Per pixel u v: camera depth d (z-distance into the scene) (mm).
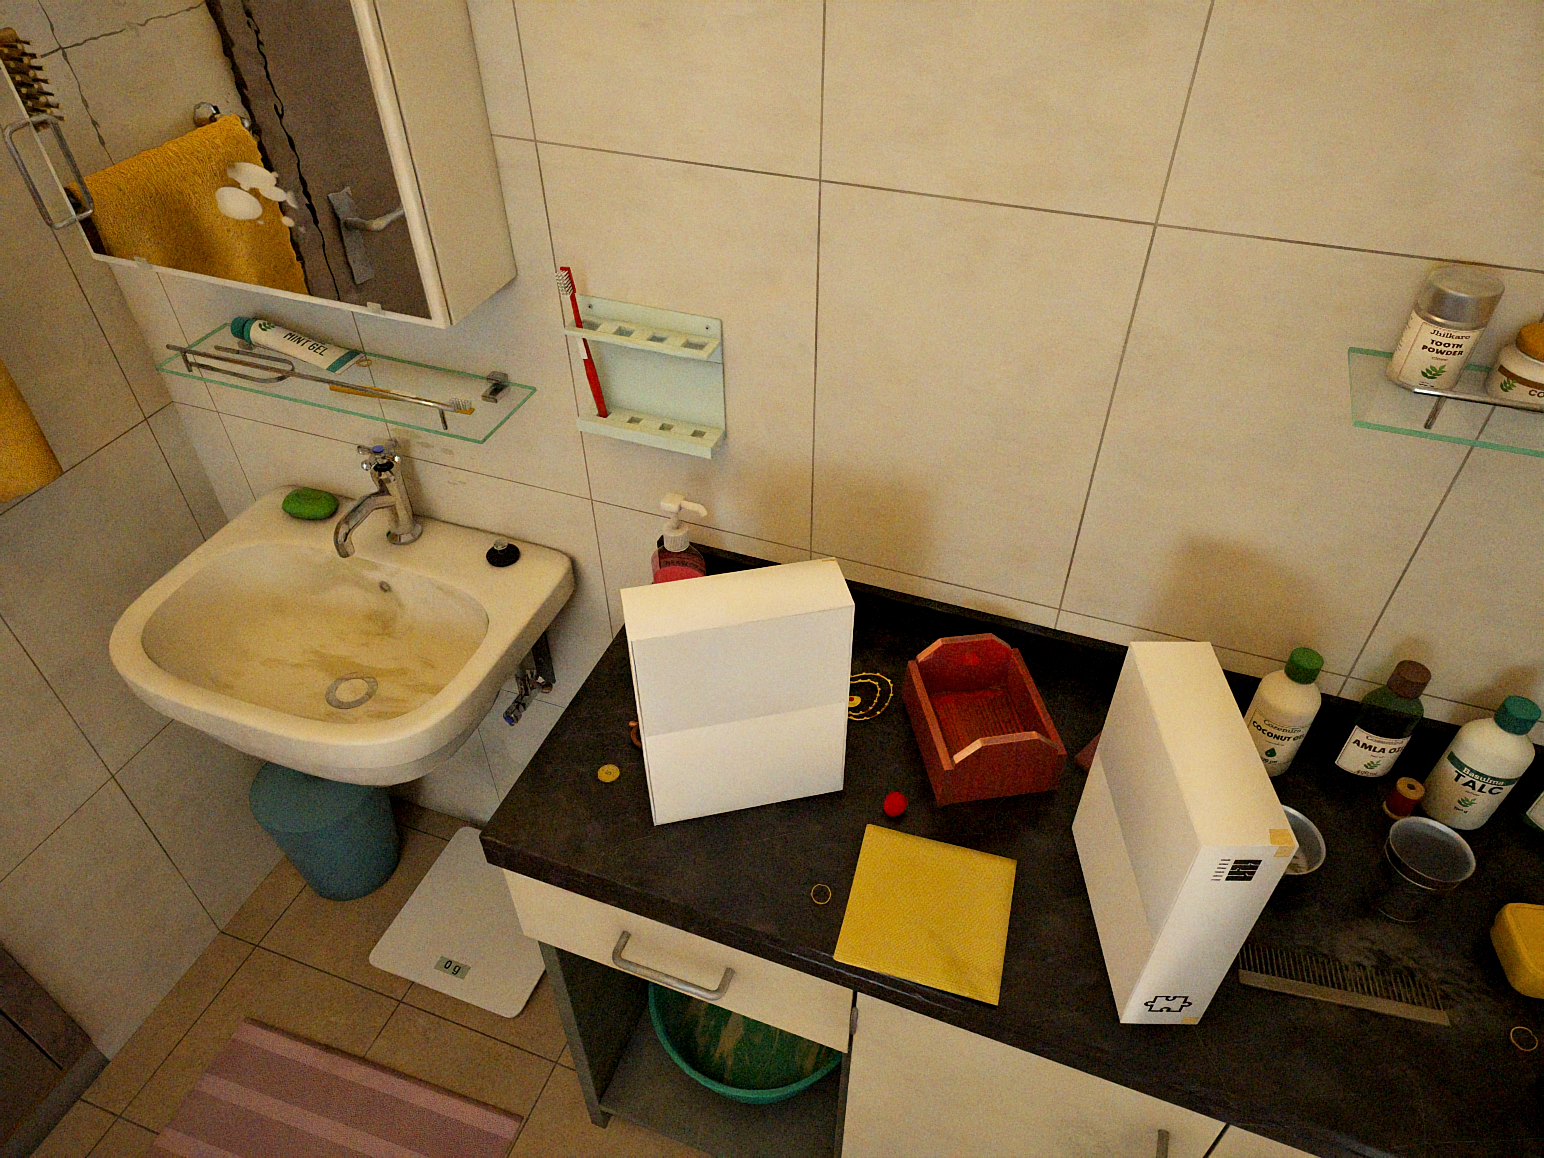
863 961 944
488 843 1058
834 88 907
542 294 1161
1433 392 775
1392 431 800
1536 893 1006
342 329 1306
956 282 980
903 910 982
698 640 903
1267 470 990
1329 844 1046
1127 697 887
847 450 1148
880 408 1098
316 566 1456
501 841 1052
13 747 1415
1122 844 902
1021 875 1019
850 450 1147
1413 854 986
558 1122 1631
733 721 984
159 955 1753
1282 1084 873
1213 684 843
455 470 1400
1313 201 833
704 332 1110
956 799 1079
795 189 978
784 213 997
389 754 1190
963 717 1157
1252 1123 881
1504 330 845
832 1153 1507
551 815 1074
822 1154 1506
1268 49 780
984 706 1169
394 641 1475
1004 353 1008
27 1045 1535
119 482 1470
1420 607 1026
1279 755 1079
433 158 981
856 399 1102
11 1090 1529
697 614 907
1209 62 798
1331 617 1067
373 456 1347
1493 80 747
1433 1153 835
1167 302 923
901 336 1036
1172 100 823
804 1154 1506
